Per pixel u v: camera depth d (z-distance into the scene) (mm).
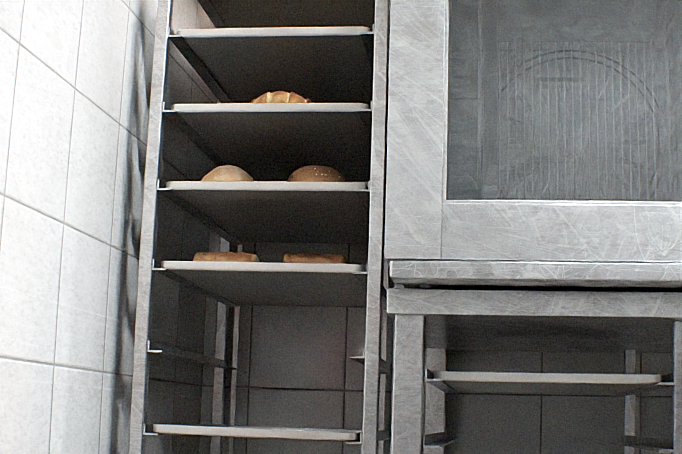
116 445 1782
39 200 1474
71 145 1585
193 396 2242
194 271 1767
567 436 2184
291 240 2245
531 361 2220
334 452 2244
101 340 1715
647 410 2170
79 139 1616
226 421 2287
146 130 1928
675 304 1442
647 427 2164
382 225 1710
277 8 2031
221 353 2253
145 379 1715
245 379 2296
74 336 1603
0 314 1356
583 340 1870
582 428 2182
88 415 1658
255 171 2218
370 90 2086
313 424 2260
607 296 1457
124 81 1809
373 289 1694
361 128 1863
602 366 2198
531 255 1436
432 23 1510
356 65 1940
